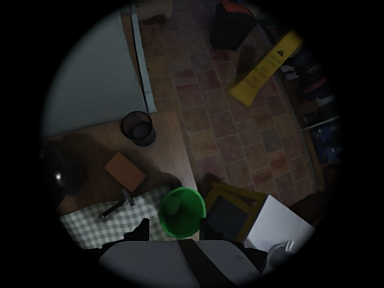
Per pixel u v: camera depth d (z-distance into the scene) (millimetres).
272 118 1498
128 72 197
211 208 1017
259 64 1047
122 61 173
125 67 185
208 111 1371
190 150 1255
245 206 1085
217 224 923
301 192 1375
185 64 1442
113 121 337
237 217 956
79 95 207
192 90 1388
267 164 1365
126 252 77
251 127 1420
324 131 1366
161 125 355
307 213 1058
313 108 1592
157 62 1389
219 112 1391
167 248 86
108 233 280
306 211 1097
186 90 1376
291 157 1438
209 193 1084
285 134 1486
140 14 1407
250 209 1041
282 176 1370
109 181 306
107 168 295
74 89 189
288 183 1366
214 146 1305
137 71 376
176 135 357
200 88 1410
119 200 301
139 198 309
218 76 1484
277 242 478
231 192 800
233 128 1380
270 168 1362
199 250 80
